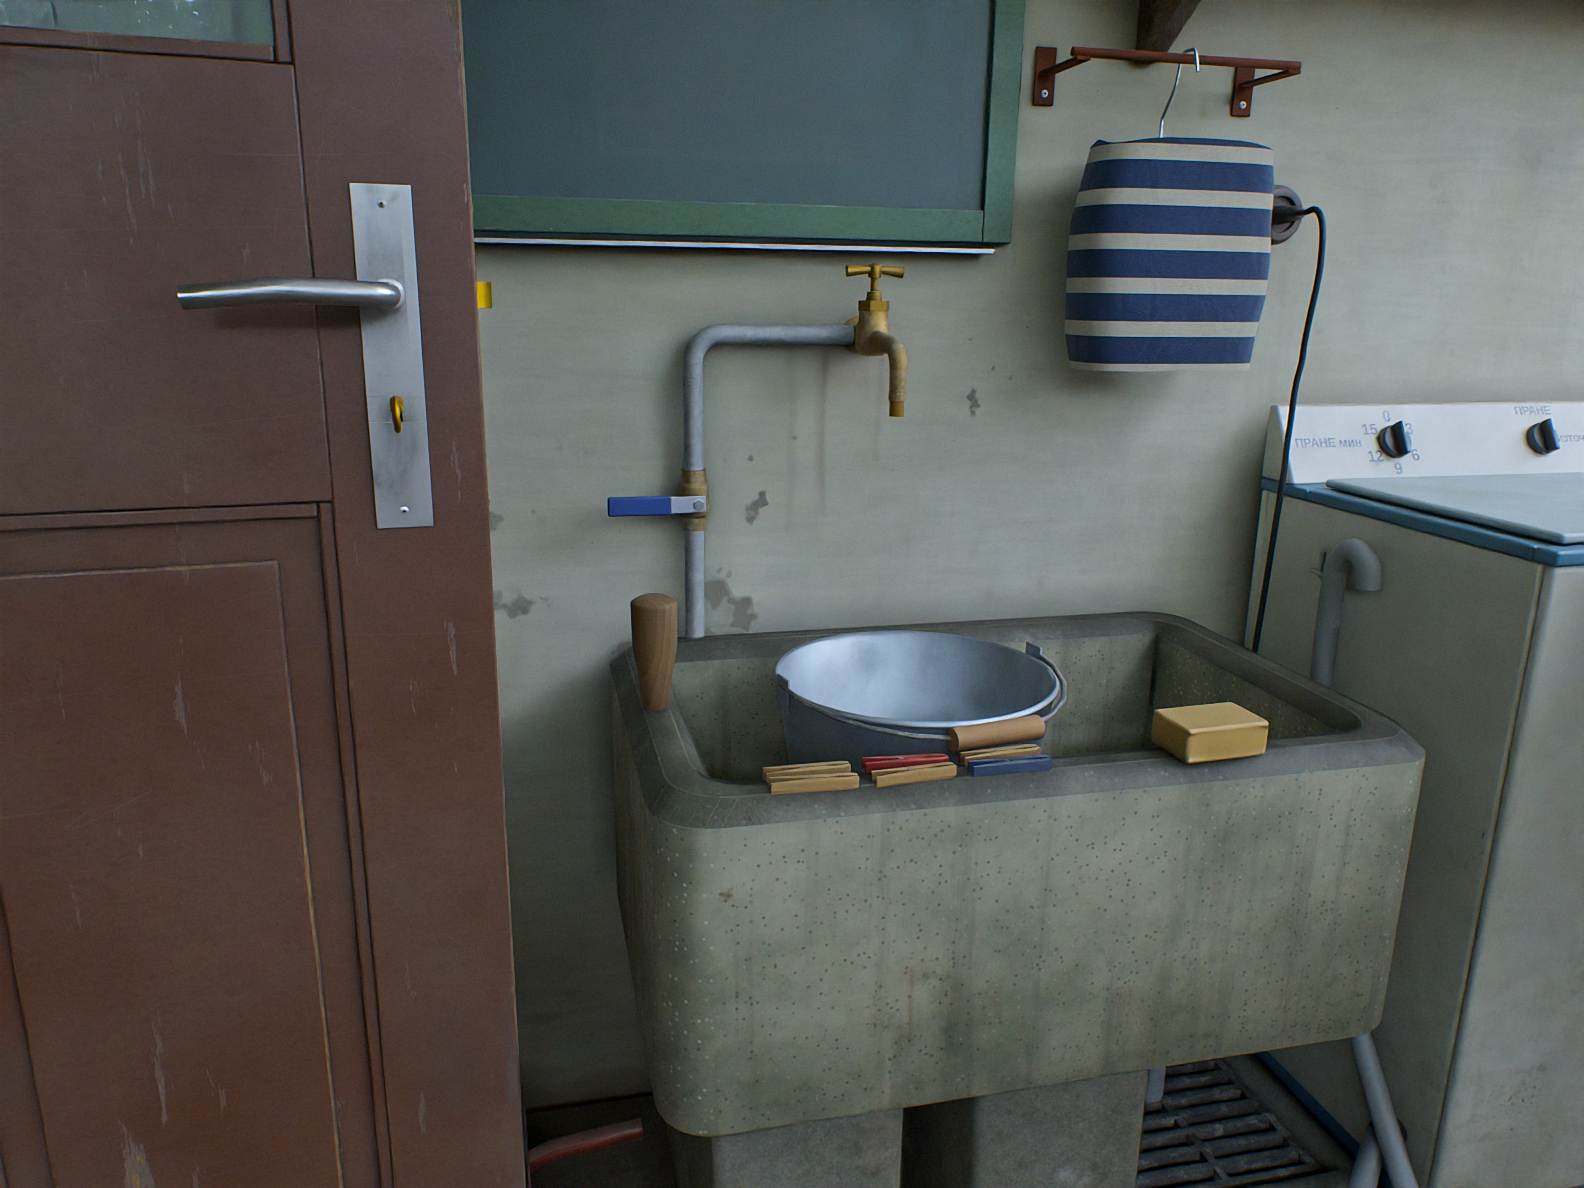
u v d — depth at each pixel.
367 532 0.794
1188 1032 1.029
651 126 1.165
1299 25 1.308
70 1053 0.822
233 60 0.702
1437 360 1.463
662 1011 0.929
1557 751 1.065
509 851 1.340
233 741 0.804
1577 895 1.119
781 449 1.293
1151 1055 1.026
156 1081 0.847
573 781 1.336
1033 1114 1.068
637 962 1.080
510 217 1.149
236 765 0.809
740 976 0.906
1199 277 1.211
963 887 0.934
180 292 0.677
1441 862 1.152
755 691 1.286
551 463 1.237
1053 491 1.384
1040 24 1.240
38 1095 0.823
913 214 1.242
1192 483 1.426
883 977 0.938
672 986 0.913
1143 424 1.390
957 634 1.336
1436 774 1.153
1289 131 1.337
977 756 0.948
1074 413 1.365
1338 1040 1.315
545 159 1.150
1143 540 1.430
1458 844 1.130
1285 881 1.011
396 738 0.836
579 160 1.157
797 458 1.300
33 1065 0.817
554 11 1.118
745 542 1.311
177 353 0.731
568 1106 1.441
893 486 1.335
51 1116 0.829
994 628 1.352
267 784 0.819
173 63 0.692
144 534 0.757
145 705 0.780
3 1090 0.818
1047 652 1.360
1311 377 1.427
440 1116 0.924
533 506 1.245
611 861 1.373
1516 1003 1.137
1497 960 1.116
